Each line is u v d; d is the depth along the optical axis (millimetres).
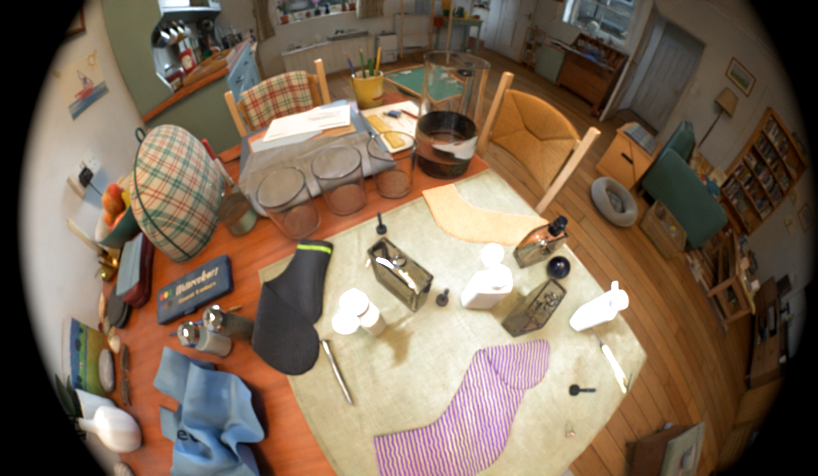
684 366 663
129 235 246
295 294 279
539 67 3146
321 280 286
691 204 1021
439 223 359
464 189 412
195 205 281
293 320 255
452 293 299
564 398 209
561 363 239
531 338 263
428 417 206
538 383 226
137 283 205
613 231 1304
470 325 274
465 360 248
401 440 184
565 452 160
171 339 205
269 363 217
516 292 301
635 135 1328
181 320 228
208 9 693
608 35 2120
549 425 190
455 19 2746
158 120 532
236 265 299
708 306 875
